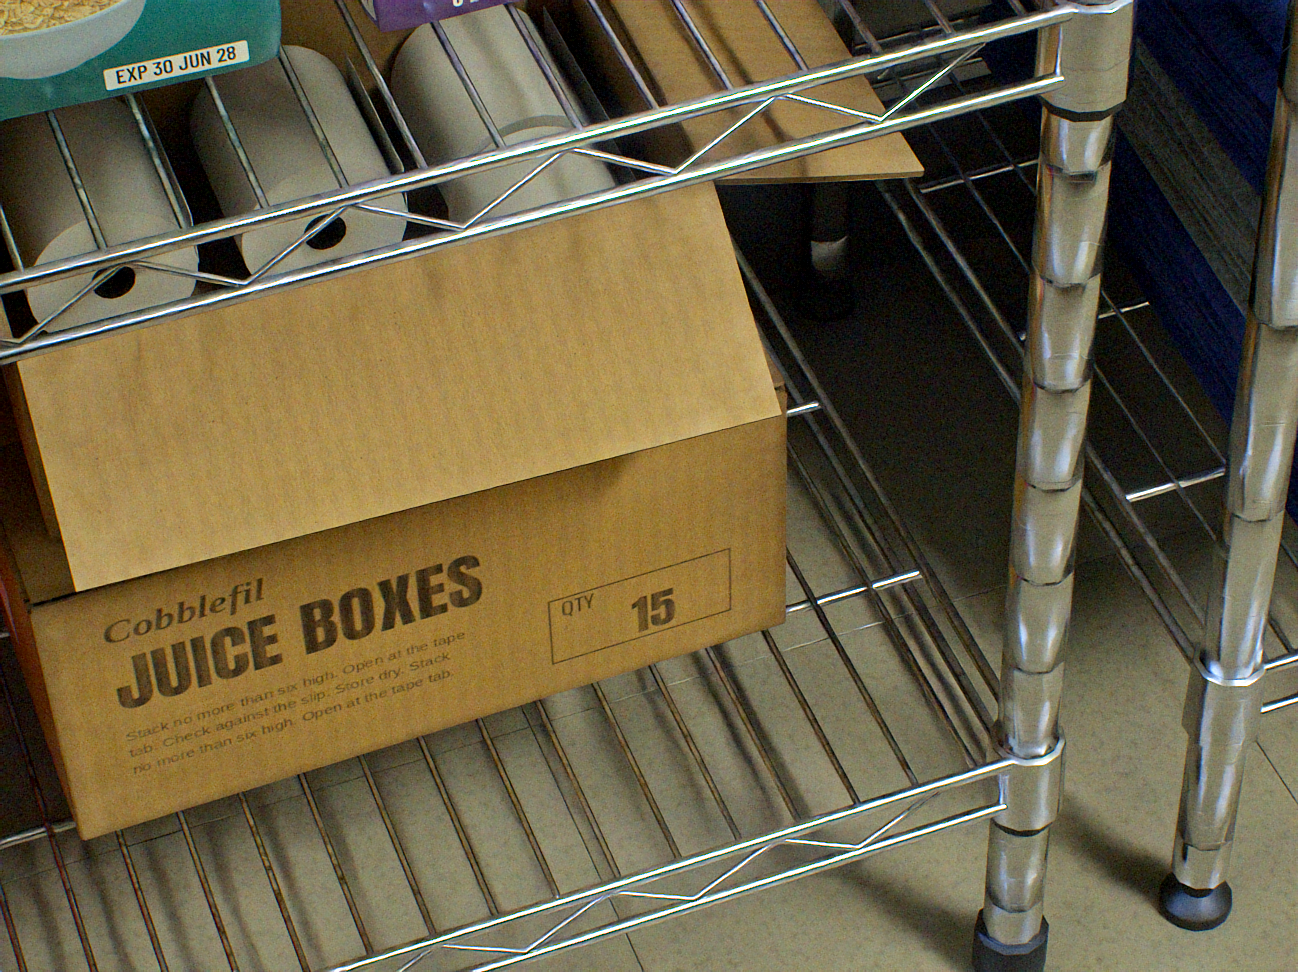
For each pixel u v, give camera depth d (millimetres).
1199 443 1658
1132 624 1575
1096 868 1473
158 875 1484
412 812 1506
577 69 1321
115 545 1146
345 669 1295
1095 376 1694
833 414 1464
